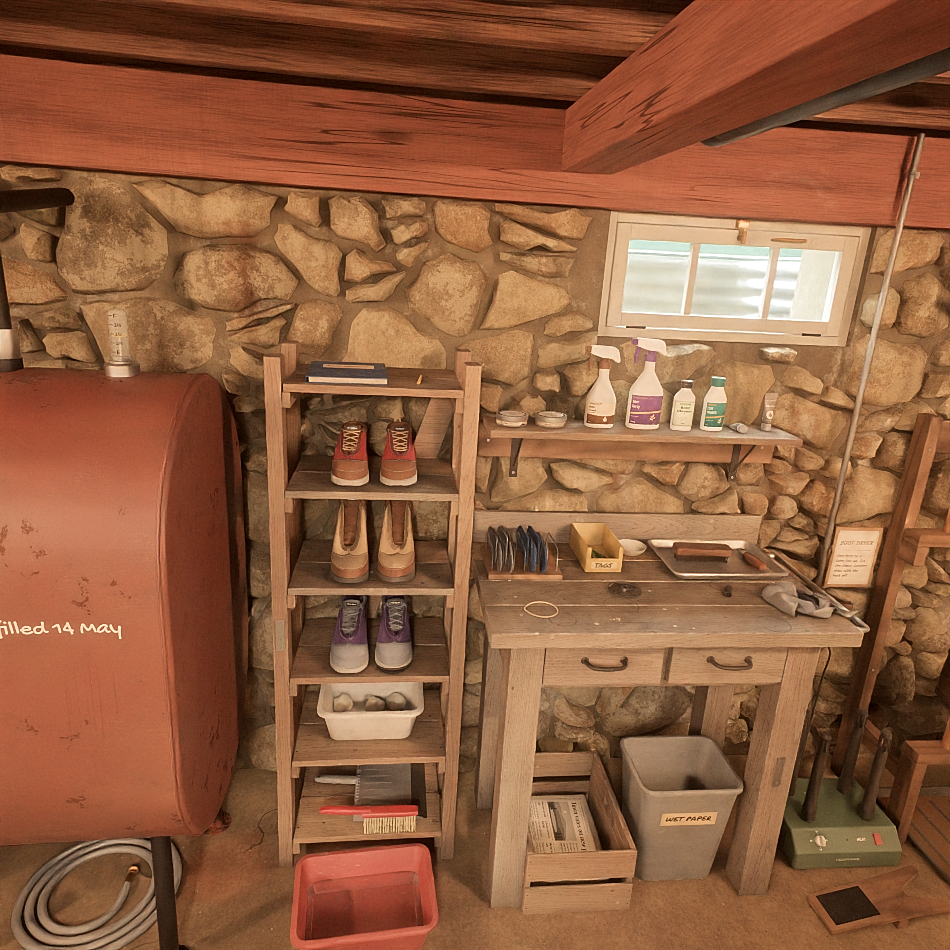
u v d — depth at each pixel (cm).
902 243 206.5
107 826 151.0
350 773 226.7
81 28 153.8
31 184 180.7
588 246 200.3
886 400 218.7
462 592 183.3
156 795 147.0
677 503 224.2
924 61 94.6
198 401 151.6
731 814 233.5
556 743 248.0
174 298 192.4
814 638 172.0
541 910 193.6
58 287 188.1
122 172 180.1
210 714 168.2
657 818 196.8
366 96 176.1
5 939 179.9
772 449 215.1
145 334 188.0
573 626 167.3
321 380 165.4
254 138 176.2
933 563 241.3
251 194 181.9
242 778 236.0
